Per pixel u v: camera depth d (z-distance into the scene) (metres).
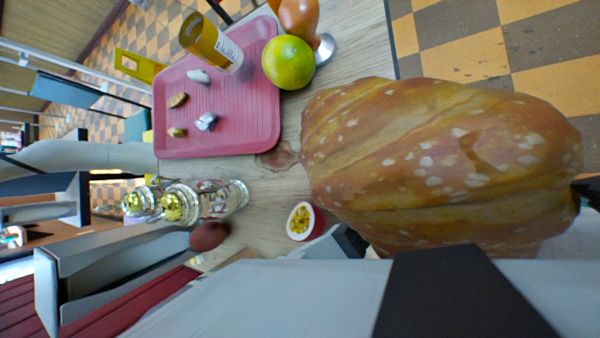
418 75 0.775
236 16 1.332
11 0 2.174
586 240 0.243
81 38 2.810
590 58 0.556
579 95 0.566
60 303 0.202
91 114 3.081
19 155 0.311
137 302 0.612
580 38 0.566
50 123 4.911
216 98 0.303
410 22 0.790
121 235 0.238
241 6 1.307
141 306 0.591
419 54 0.774
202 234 0.243
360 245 0.074
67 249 0.200
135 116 1.121
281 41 0.157
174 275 0.756
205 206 0.195
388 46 0.177
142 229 0.260
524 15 0.624
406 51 0.797
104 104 2.757
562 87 0.583
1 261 1.295
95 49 2.987
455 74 0.714
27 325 0.552
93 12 2.397
